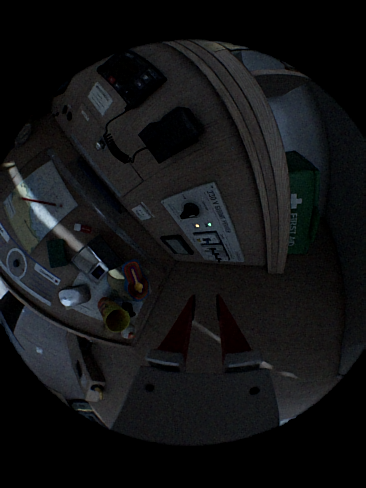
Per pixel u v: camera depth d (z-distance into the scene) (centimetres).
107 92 9.0
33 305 13.5
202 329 35.8
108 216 38.0
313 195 15.3
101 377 29.4
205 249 41.8
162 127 14.1
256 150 13.1
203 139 16.8
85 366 29.9
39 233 18.4
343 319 12.0
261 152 12.9
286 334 21.8
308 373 9.3
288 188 15.0
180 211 32.8
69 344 47.8
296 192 17.0
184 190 27.8
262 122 9.4
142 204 37.8
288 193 15.6
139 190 32.9
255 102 7.4
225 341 7.9
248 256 38.7
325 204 30.1
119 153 17.5
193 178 24.3
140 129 17.5
